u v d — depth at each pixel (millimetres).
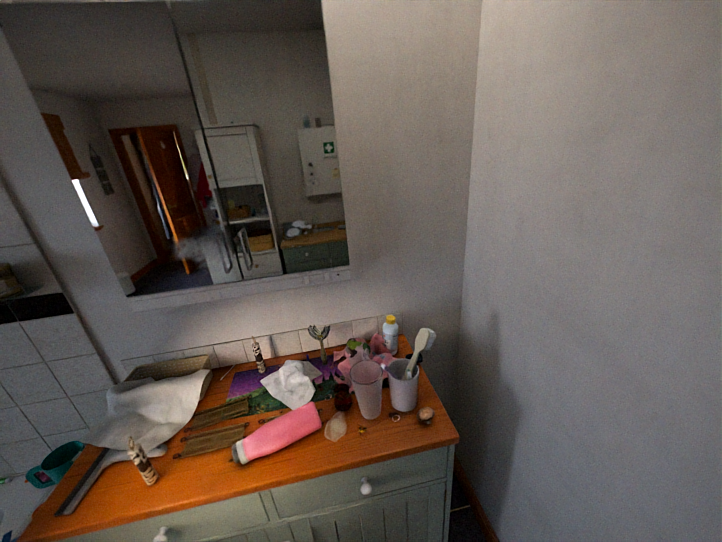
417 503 859
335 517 800
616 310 542
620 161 497
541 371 764
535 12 620
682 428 464
